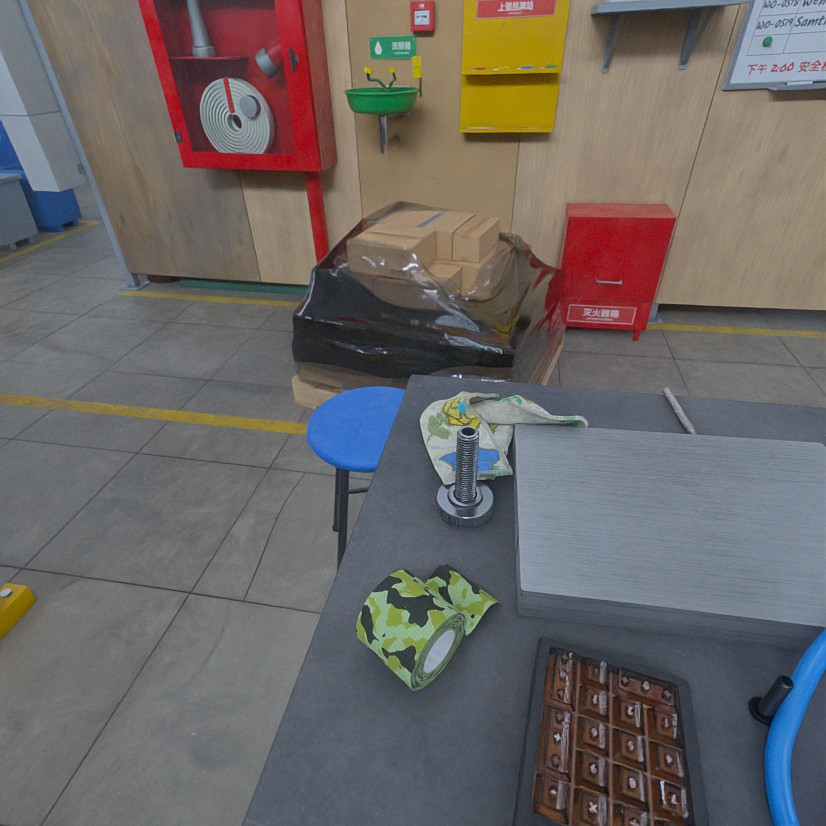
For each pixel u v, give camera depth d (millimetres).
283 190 2619
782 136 2127
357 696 343
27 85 2458
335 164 2500
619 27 1884
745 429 564
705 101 2106
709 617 358
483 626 381
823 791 301
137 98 2511
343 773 309
